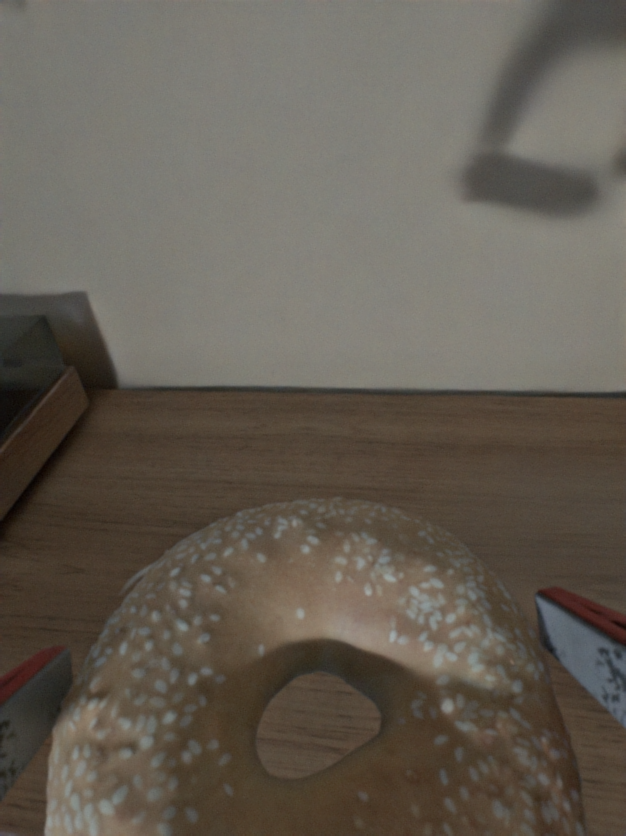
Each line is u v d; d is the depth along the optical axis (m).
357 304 0.589
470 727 0.082
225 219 0.553
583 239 0.514
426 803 0.075
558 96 0.450
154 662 0.084
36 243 0.602
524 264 0.537
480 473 0.517
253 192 0.533
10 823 0.322
